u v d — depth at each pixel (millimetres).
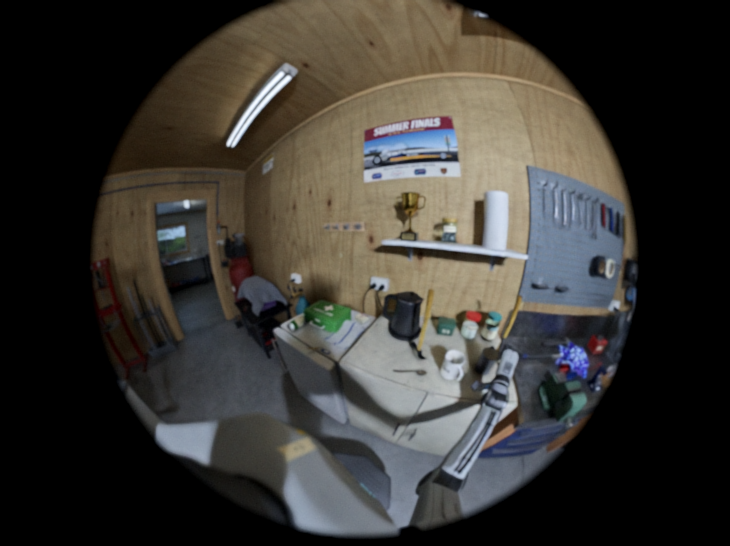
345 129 887
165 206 1510
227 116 596
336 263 1171
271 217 1561
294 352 709
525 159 399
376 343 678
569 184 251
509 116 349
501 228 473
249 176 1811
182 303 1937
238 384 902
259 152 1437
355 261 1078
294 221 1342
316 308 943
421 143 682
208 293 2702
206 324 1617
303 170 1169
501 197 443
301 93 660
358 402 587
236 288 1737
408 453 494
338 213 1069
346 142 911
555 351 321
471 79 353
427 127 633
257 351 1436
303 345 716
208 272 3647
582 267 273
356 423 698
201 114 392
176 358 741
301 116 959
